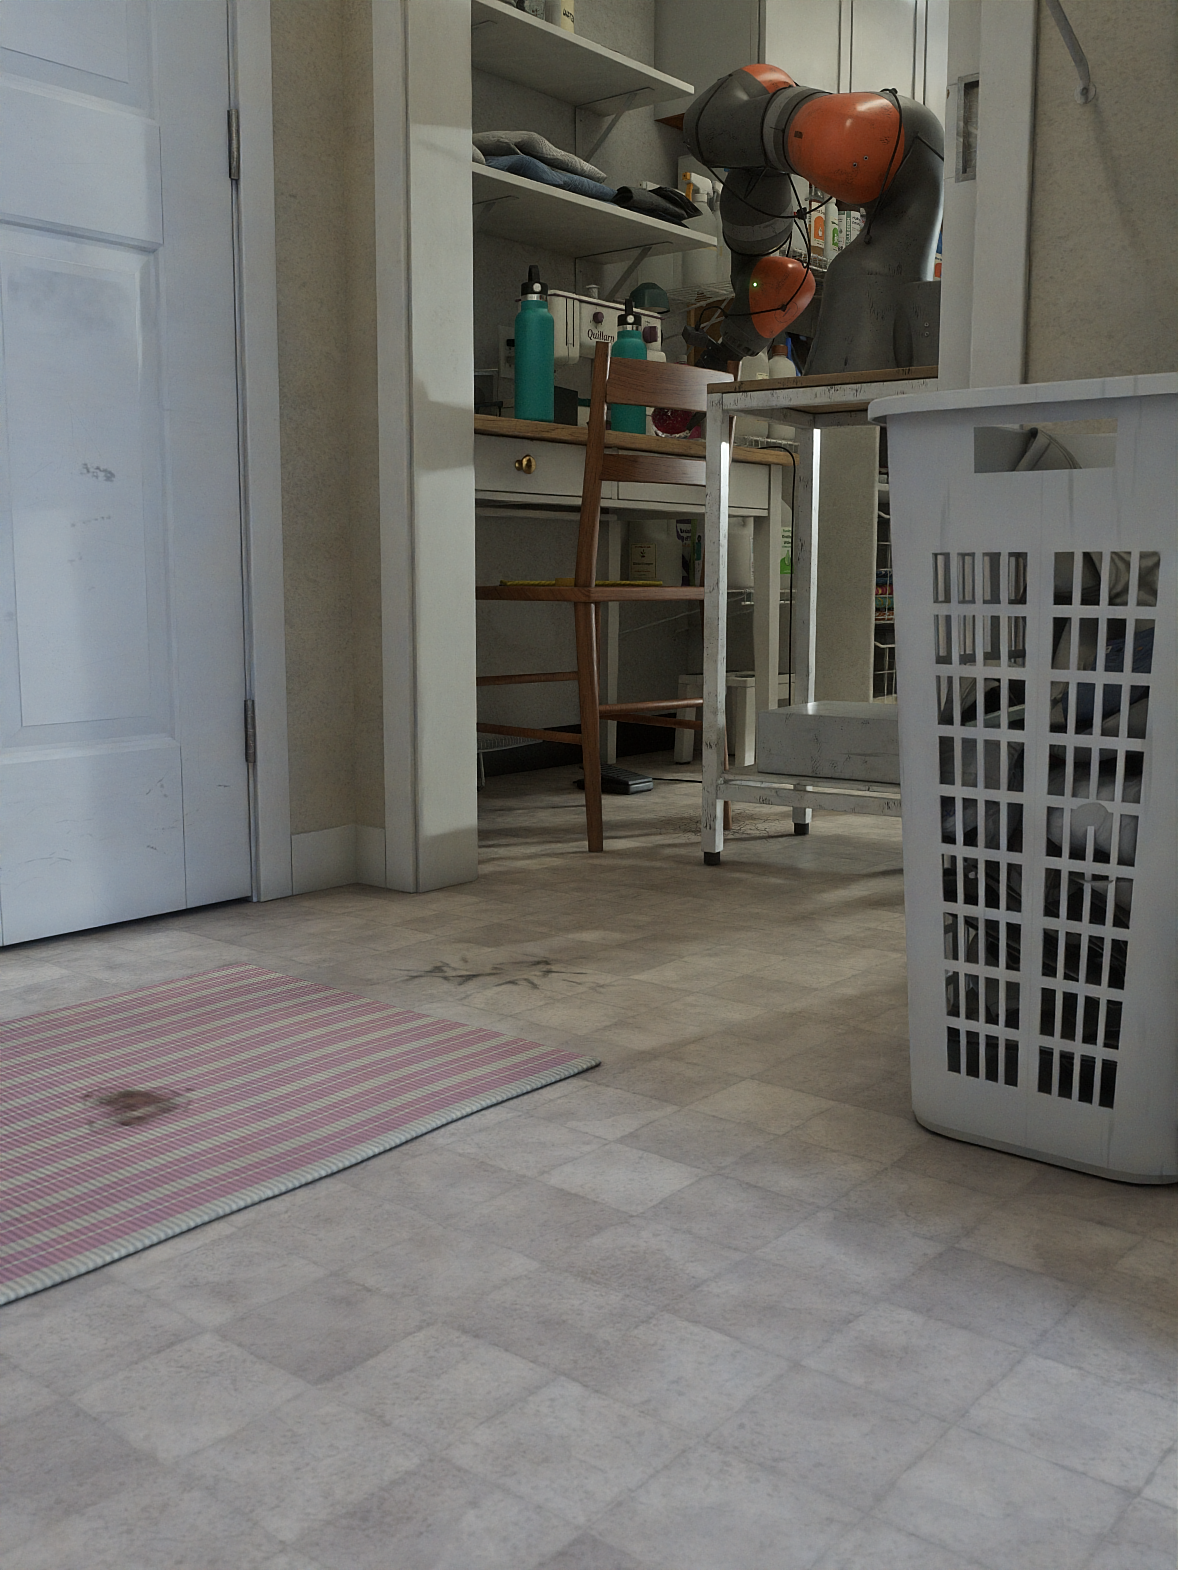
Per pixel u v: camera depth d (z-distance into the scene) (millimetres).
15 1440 795
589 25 3483
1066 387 1051
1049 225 1481
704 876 2308
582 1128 1253
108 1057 1412
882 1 3890
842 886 2235
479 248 3269
